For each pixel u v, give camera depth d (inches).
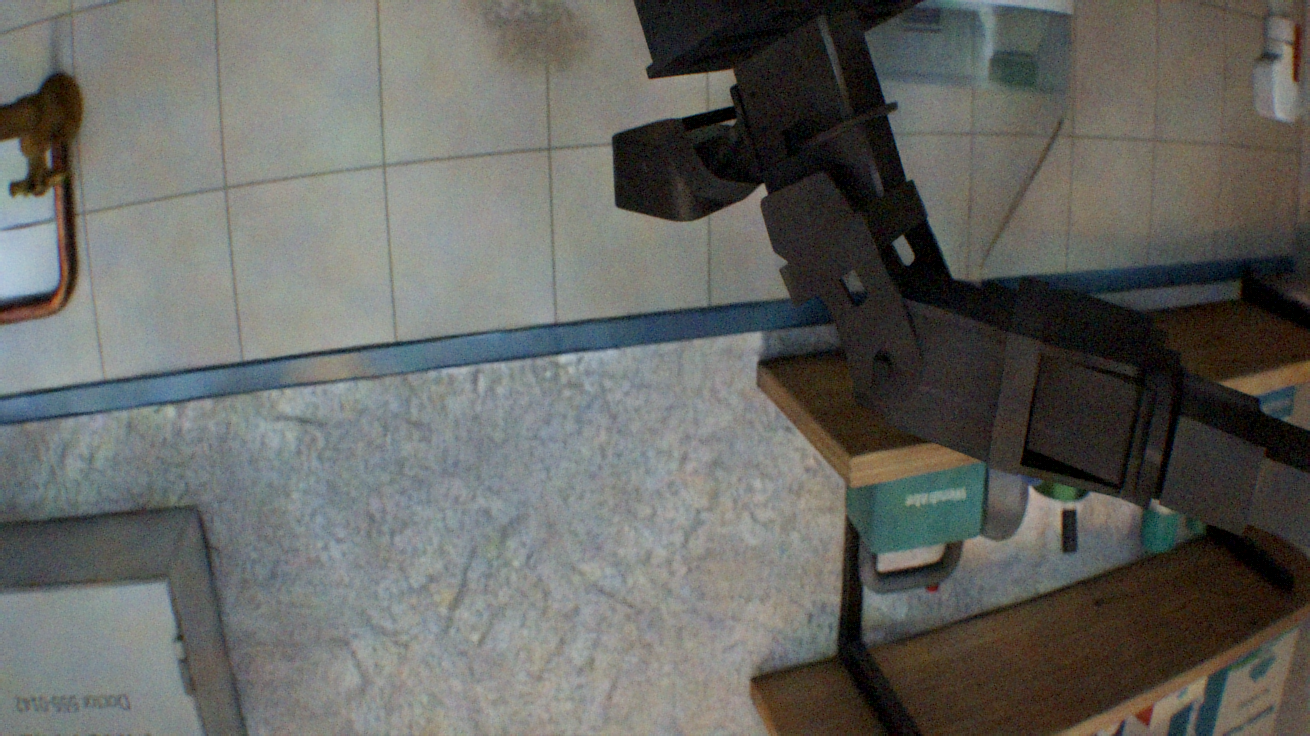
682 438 35.66
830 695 37.42
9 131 21.16
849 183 12.21
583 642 36.71
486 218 31.09
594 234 32.26
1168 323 38.61
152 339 28.66
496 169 30.78
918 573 33.85
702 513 36.66
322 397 31.46
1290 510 9.05
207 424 30.42
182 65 26.81
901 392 12.06
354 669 34.30
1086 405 10.85
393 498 33.11
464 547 34.36
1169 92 37.81
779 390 32.96
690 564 37.09
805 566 38.65
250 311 29.52
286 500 31.94
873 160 11.97
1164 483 10.03
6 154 25.37
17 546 26.96
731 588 37.91
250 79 27.66
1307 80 41.15
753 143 13.21
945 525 31.81
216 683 30.11
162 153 27.31
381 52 28.73
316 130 28.74
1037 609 41.72
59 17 24.92
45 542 27.41
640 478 35.59
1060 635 39.58
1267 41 24.13
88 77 25.81
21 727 25.24
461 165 30.42
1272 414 38.09
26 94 25.14
